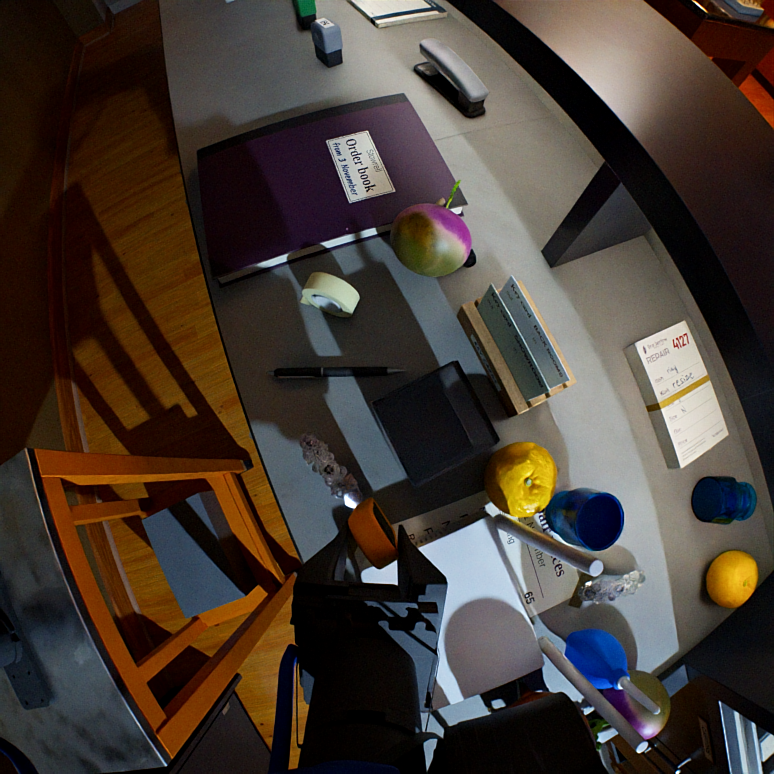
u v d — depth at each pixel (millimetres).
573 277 406
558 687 309
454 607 302
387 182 406
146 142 1532
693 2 546
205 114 472
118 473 520
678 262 205
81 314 1331
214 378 1266
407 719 129
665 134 193
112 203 1451
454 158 443
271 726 999
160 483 1189
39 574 313
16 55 1072
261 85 483
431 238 331
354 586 194
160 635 1068
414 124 428
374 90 474
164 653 680
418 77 482
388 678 150
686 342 364
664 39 229
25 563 315
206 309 1322
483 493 357
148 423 1234
